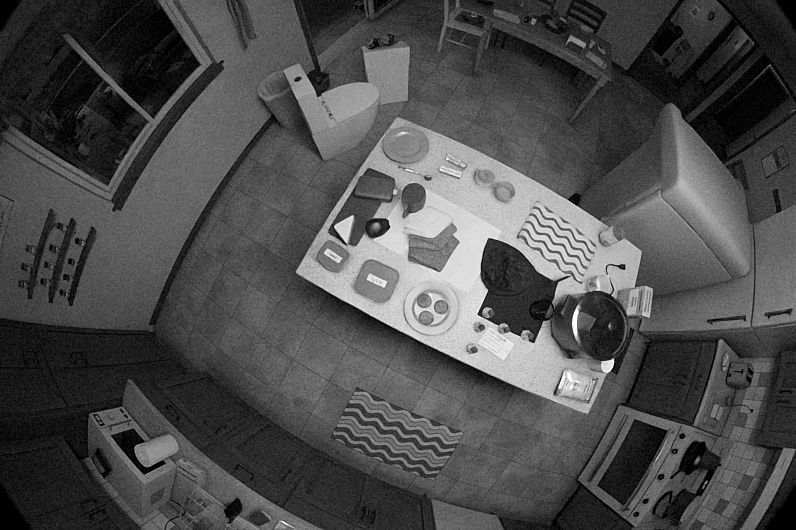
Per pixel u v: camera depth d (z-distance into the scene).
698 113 2.058
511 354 0.981
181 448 0.874
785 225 0.465
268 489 0.966
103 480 0.535
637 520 0.715
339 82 2.379
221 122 1.739
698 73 2.817
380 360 1.849
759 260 0.697
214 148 1.819
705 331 1.075
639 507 0.788
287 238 2.040
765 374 0.577
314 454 1.537
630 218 1.088
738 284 0.863
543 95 2.349
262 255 2.015
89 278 1.098
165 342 1.858
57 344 0.719
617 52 2.325
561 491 1.549
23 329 0.488
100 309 1.244
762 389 0.549
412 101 2.306
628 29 1.892
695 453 0.754
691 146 0.770
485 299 1.027
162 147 1.349
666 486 0.746
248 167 2.186
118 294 1.403
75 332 0.949
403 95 2.227
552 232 1.078
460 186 1.127
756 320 0.625
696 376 1.047
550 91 2.367
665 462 0.865
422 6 2.726
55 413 0.416
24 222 0.495
